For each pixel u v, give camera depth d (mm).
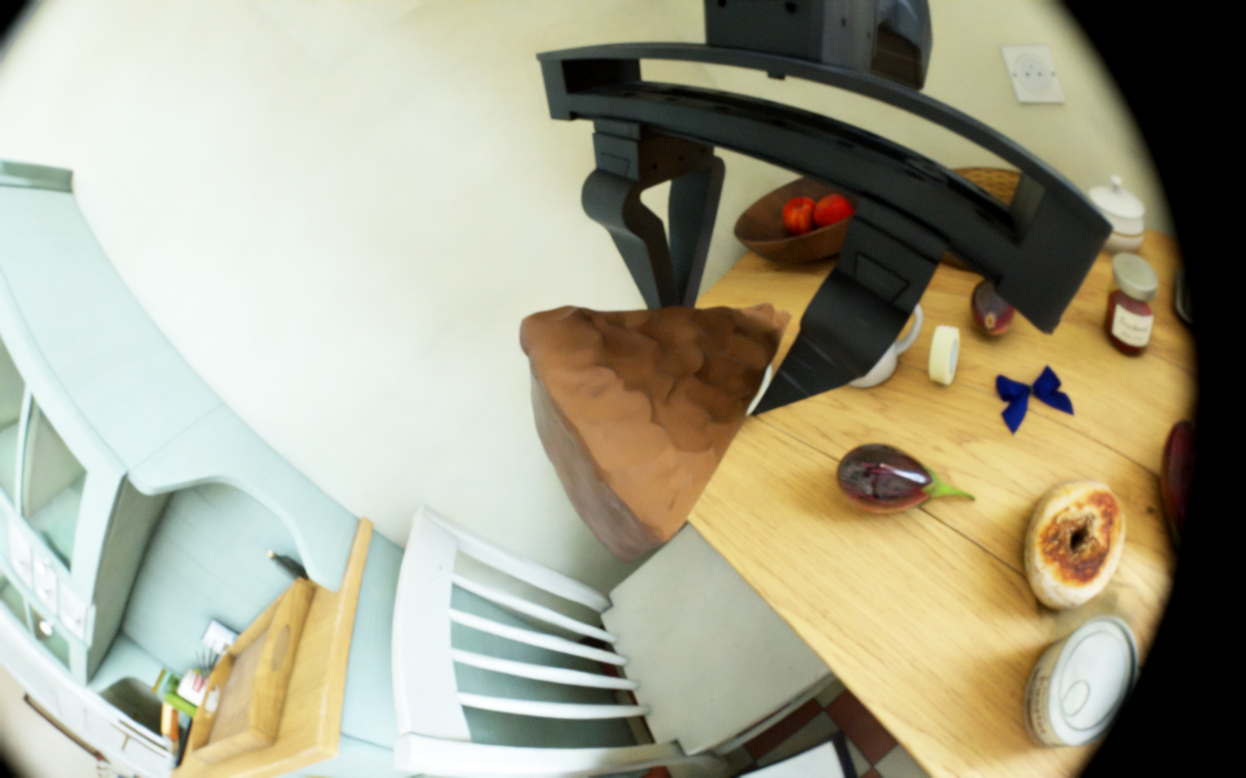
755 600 477
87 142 251
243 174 439
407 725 216
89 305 291
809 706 528
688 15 471
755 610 465
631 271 128
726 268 737
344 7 370
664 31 525
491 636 713
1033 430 131
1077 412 92
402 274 582
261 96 395
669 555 654
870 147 51
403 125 496
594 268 665
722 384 101
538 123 551
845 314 57
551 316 120
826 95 410
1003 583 104
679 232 125
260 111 406
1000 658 76
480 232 593
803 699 443
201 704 406
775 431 361
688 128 69
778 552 269
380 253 560
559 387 106
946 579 145
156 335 433
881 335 52
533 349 116
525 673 389
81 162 262
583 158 592
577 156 588
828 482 277
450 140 526
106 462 245
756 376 105
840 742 210
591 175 102
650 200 648
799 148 51
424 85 478
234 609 644
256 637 568
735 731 342
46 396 188
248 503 588
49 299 206
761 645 417
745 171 674
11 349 141
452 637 614
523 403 713
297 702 320
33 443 203
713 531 332
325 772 292
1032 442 128
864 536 220
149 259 417
